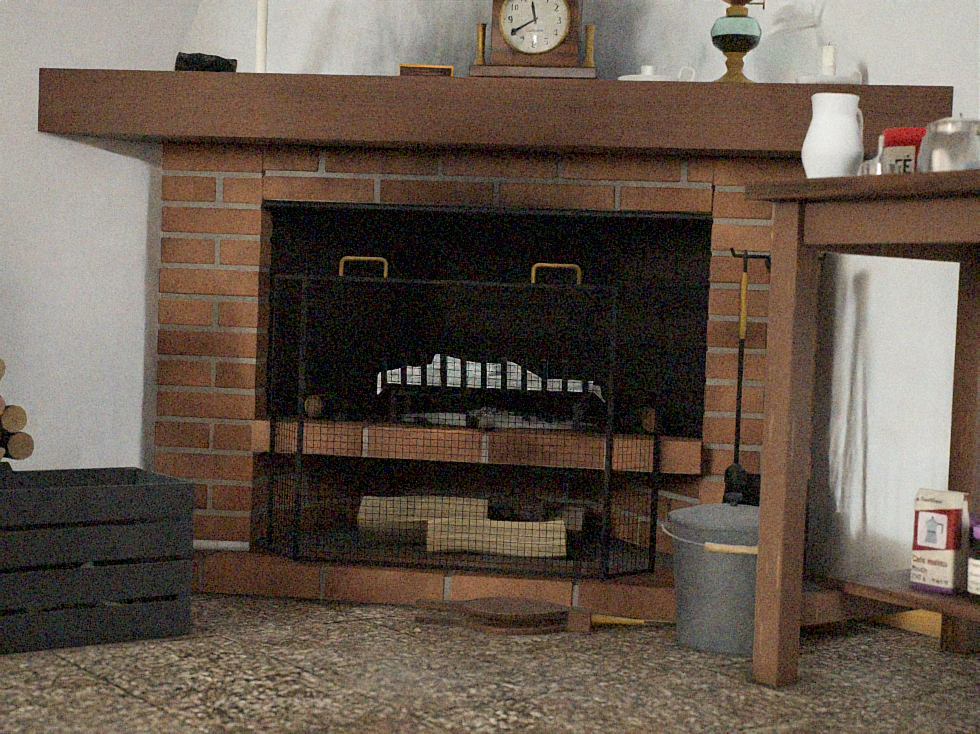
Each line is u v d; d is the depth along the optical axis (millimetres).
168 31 3432
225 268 3363
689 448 3210
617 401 3661
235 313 3359
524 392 3397
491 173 3275
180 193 3367
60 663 2556
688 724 2328
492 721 2300
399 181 3303
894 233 2409
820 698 2518
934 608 2532
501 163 3271
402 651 2734
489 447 3268
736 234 3212
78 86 3249
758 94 3065
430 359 3840
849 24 3222
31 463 3300
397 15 3410
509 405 3813
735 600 2797
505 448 3263
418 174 3297
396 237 3737
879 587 2629
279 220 3448
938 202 2345
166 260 3378
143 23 3395
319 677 2525
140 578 2735
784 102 3059
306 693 2421
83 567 2919
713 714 2391
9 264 3246
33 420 3297
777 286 2577
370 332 3691
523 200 3267
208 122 3215
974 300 2873
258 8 3264
